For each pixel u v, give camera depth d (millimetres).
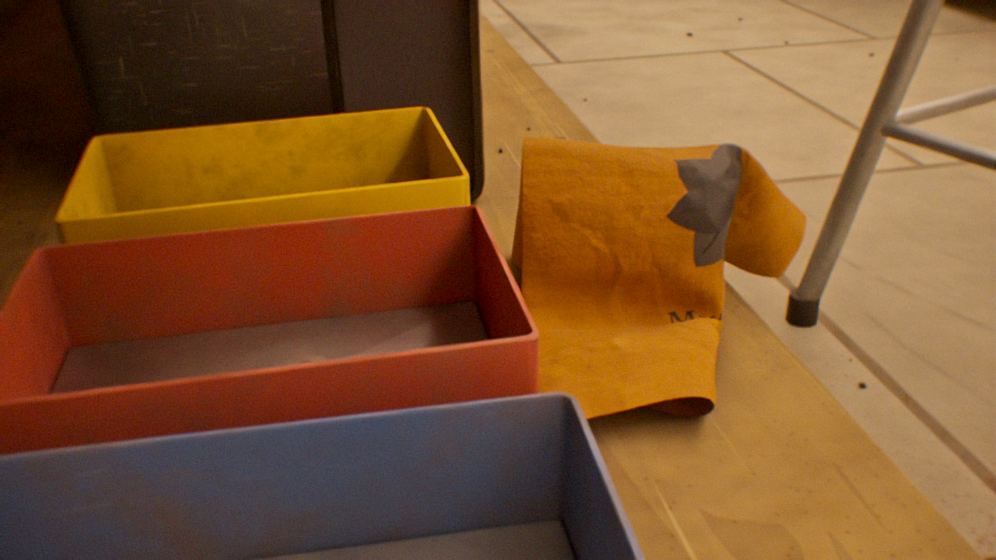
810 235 975
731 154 419
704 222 407
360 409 275
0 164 638
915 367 751
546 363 381
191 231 374
